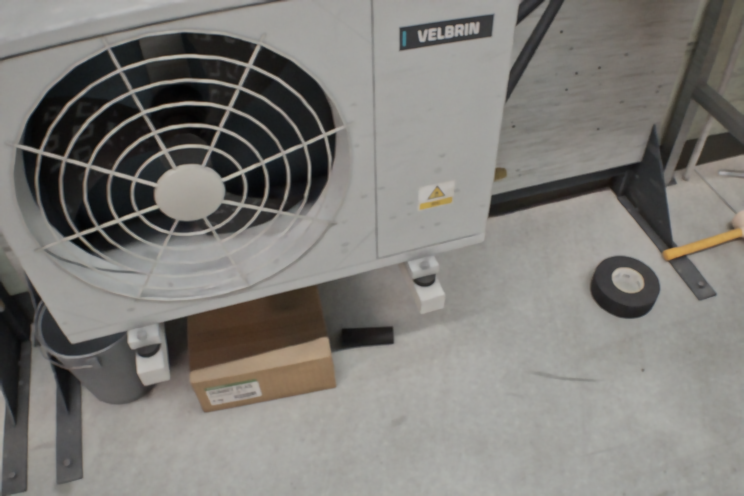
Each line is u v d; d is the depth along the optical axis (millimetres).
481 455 1257
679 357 1401
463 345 1445
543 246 1656
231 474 1238
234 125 1047
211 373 1255
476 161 943
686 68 1562
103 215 1092
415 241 1033
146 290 945
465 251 1649
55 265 835
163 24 648
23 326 1446
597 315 1494
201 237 1080
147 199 1098
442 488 1211
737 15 1474
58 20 613
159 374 974
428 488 1212
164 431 1305
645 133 1586
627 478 1207
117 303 925
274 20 686
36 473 1232
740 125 1420
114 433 1301
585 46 1320
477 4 748
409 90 813
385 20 728
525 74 1329
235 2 654
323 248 978
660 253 1629
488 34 784
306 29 706
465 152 923
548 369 1393
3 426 1307
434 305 1066
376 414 1328
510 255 1636
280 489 1216
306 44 720
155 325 981
